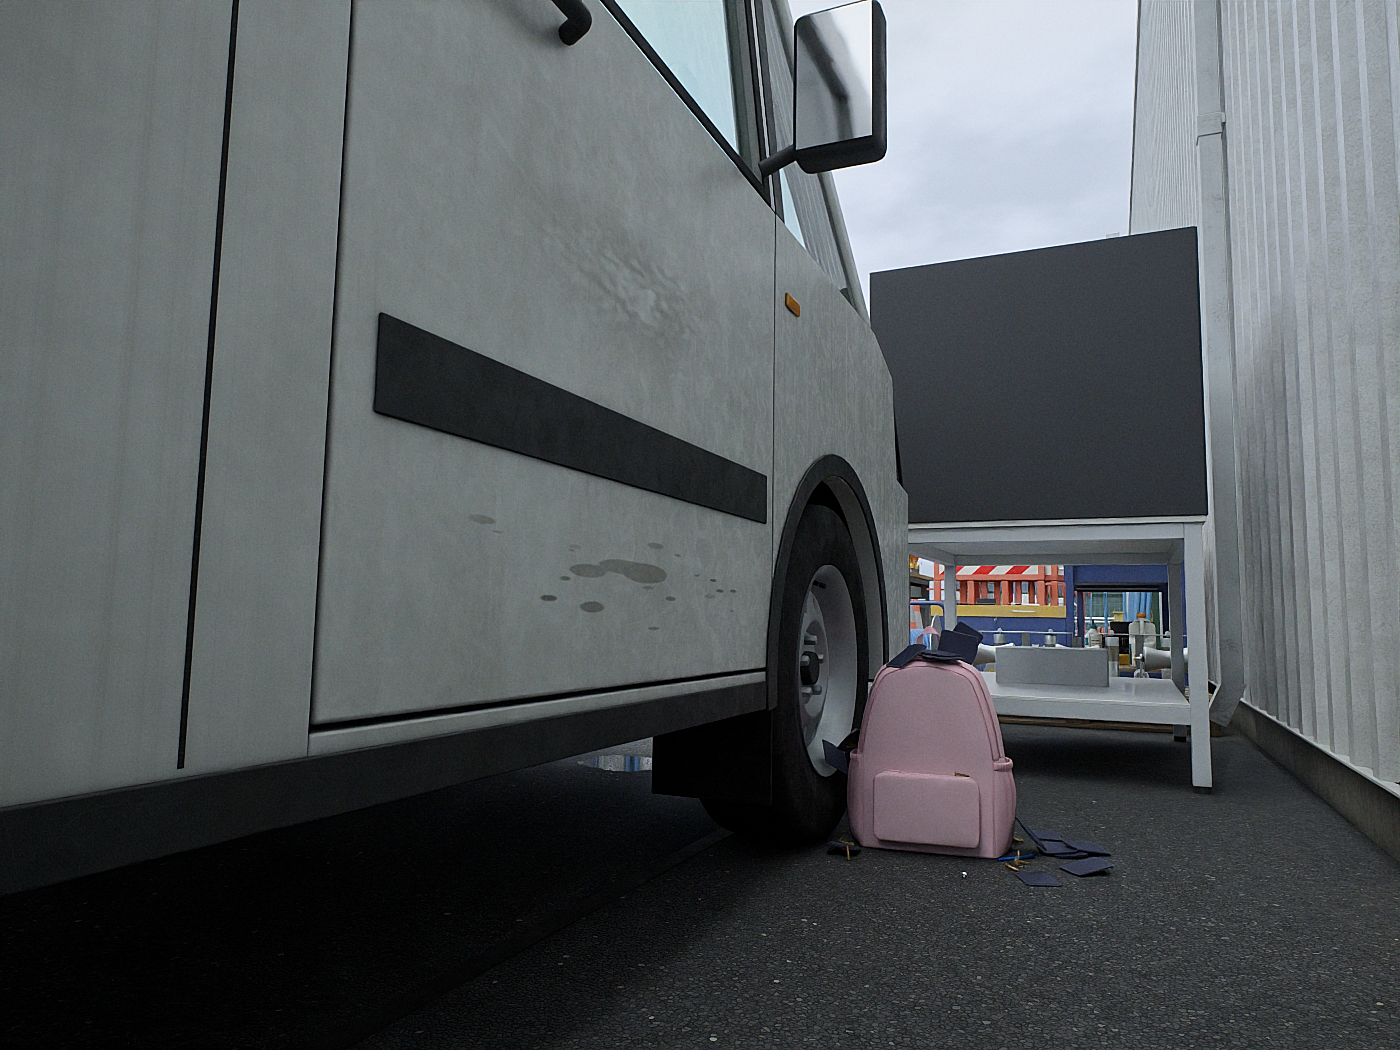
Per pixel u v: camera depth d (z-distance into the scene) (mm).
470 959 1186
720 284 1364
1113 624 6460
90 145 517
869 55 1479
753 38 1617
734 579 1384
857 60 1487
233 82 604
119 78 534
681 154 1249
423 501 761
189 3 576
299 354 648
